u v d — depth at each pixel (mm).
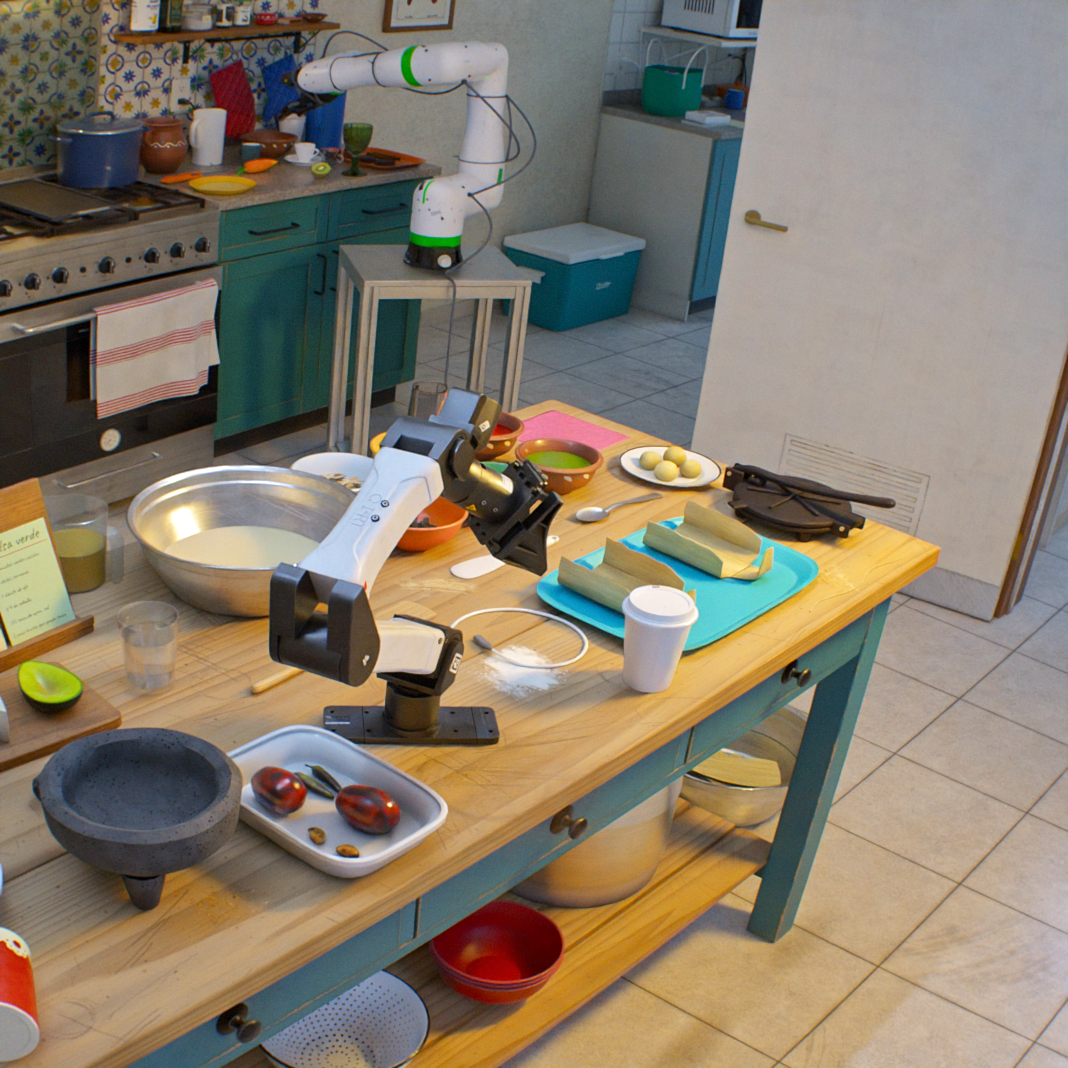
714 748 2069
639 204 6064
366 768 1619
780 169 3745
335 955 1521
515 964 2302
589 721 1802
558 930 2271
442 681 1683
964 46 3351
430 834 1571
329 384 4602
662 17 5971
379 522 1448
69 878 1431
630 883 2493
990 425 3739
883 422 3893
